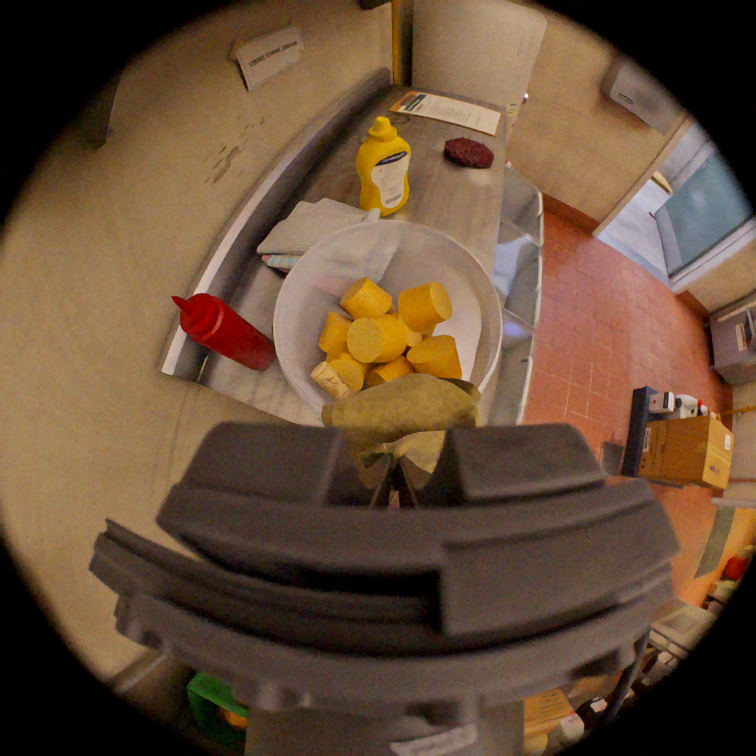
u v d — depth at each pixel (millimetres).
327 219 401
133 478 304
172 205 247
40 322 116
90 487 211
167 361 329
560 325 1333
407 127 506
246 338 311
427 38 389
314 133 421
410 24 413
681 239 1143
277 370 400
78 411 192
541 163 1128
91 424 216
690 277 1112
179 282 325
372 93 521
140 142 140
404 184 394
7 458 73
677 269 1246
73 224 117
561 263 1403
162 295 300
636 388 1248
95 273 176
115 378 251
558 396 1264
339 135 504
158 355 328
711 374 1222
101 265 180
